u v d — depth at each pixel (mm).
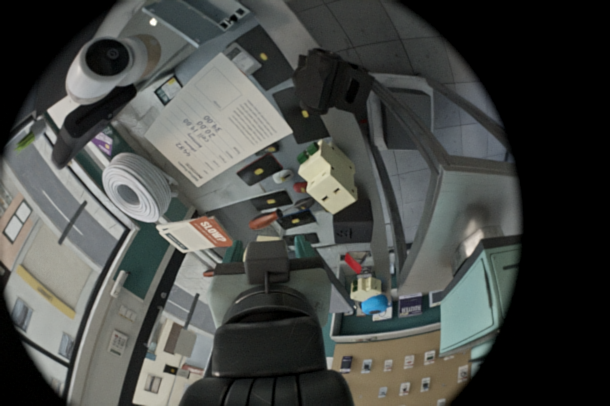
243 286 158
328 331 1846
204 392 66
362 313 1686
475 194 209
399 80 647
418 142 310
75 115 159
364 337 1433
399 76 637
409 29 450
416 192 1261
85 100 136
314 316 124
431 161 267
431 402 688
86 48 87
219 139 305
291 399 58
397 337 1385
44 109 188
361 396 1160
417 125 309
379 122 875
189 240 553
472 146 759
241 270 182
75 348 826
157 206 379
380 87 531
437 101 706
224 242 515
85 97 131
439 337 1076
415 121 331
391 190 759
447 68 502
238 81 226
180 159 352
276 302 122
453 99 411
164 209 416
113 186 368
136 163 338
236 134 292
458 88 550
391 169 1209
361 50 693
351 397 53
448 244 318
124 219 1423
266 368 93
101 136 337
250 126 277
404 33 487
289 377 79
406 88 660
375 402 1037
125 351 1118
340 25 611
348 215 313
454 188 226
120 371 1003
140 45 149
